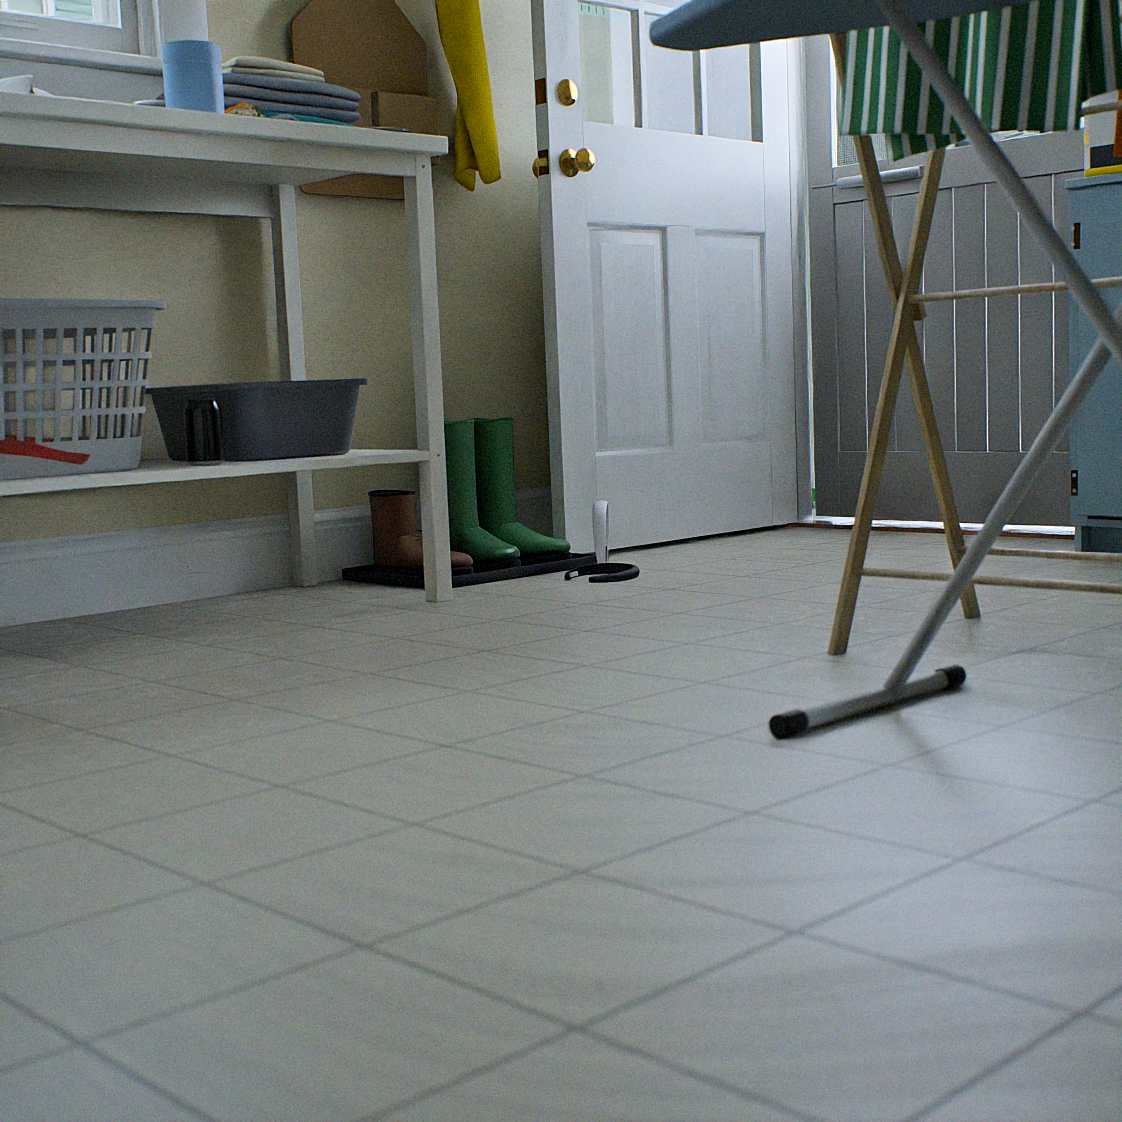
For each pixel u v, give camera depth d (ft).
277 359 11.093
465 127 11.857
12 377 9.749
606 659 7.675
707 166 12.884
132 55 9.966
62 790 5.511
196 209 10.433
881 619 8.558
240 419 9.287
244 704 6.926
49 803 5.337
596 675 7.264
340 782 5.458
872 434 7.678
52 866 4.603
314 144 9.154
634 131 12.263
